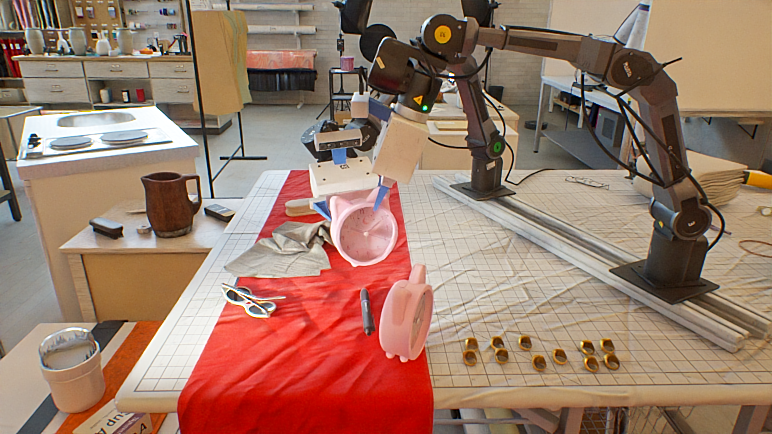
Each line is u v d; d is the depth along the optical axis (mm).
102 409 964
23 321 2427
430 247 1081
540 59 8069
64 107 6250
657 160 799
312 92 8177
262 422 657
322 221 1101
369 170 963
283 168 4833
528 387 678
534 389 674
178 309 850
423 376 695
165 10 7544
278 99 8206
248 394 659
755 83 3376
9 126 3583
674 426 975
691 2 3172
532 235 1113
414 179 1522
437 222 1210
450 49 716
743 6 3189
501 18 7820
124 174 1877
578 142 4923
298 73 7719
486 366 718
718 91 3390
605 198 1376
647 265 884
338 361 725
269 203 1324
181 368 710
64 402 993
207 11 3860
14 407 1041
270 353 741
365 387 672
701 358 737
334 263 1007
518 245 1093
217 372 701
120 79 5806
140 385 677
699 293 842
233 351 745
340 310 849
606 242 1044
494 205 1241
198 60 3999
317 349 750
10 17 7481
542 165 4992
